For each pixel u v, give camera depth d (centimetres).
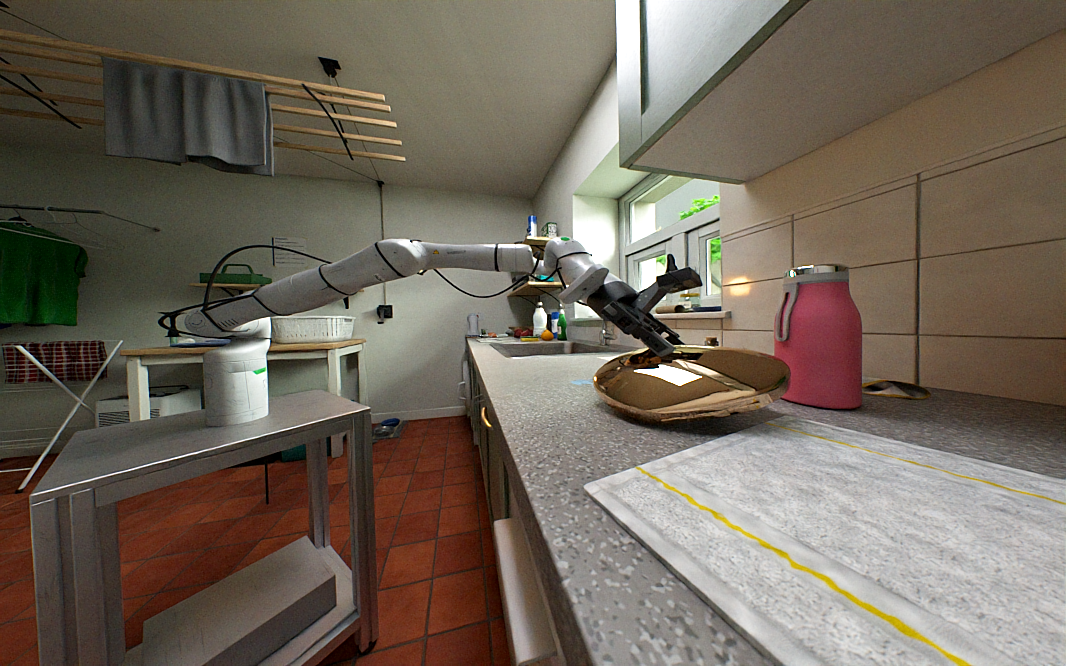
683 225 115.6
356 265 46.7
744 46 30.6
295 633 56.7
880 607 9.0
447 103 132.7
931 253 37.9
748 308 62.2
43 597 32.4
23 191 161.5
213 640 50.0
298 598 57.4
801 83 35.4
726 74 34.0
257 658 52.0
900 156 40.3
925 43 30.4
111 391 172.1
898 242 40.7
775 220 56.4
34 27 96.8
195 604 56.5
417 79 119.5
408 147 165.5
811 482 16.0
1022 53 31.4
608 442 22.3
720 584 9.9
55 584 33.0
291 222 194.2
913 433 23.2
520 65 113.6
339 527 101.6
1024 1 26.5
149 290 175.9
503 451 24.8
